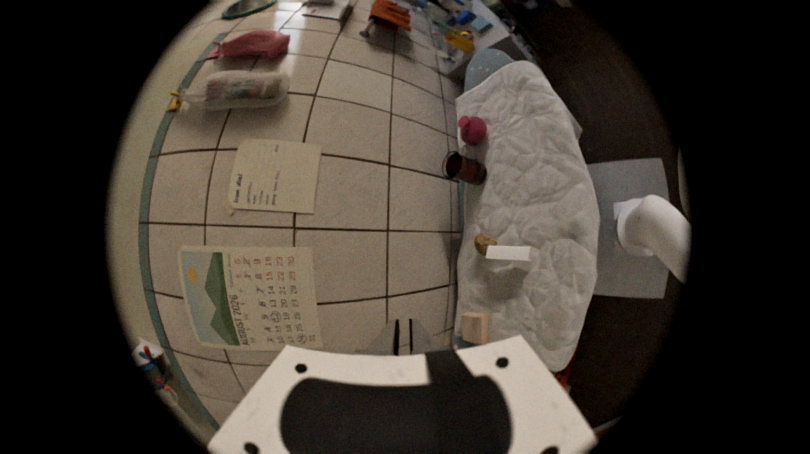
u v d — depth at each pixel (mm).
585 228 211
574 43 350
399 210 452
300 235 338
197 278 212
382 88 432
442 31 555
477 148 439
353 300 391
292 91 312
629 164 172
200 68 141
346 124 385
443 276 522
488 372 53
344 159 385
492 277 399
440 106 541
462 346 452
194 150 201
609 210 251
